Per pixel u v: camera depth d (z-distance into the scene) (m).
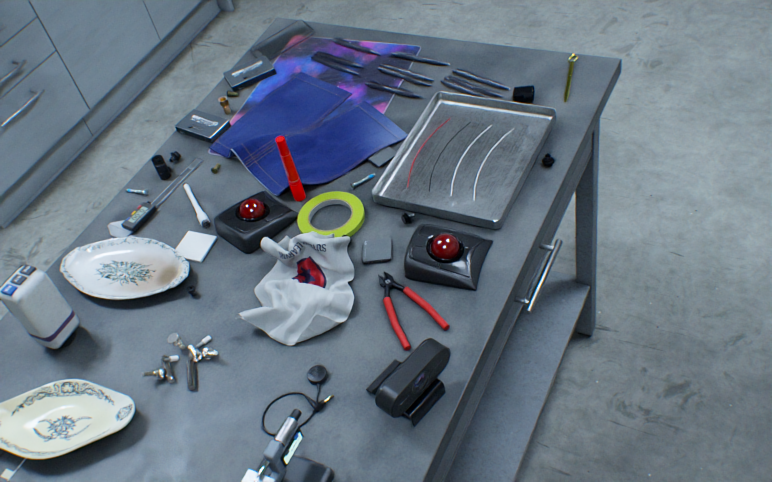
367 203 1.481
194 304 1.390
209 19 3.677
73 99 3.020
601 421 2.046
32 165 3.007
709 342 2.143
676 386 2.075
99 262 1.487
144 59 3.381
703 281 2.274
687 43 2.980
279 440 1.057
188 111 3.250
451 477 1.777
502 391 1.896
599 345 2.193
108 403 1.259
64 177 3.099
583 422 2.052
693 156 2.599
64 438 1.242
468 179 1.471
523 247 1.345
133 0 3.175
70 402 1.282
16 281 1.277
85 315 1.417
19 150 2.864
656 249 2.376
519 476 1.986
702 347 2.137
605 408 2.067
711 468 1.923
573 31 3.154
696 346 2.142
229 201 1.551
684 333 2.174
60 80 2.953
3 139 2.800
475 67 1.697
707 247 2.350
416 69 1.729
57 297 1.323
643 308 2.248
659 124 2.724
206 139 1.679
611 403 2.074
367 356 1.253
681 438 1.982
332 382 1.233
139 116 3.284
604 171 2.623
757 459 1.920
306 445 1.169
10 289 1.268
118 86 3.287
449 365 1.216
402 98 1.671
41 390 1.282
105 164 3.110
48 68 2.898
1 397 1.329
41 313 1.302
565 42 3.116
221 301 1.383
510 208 1.399
